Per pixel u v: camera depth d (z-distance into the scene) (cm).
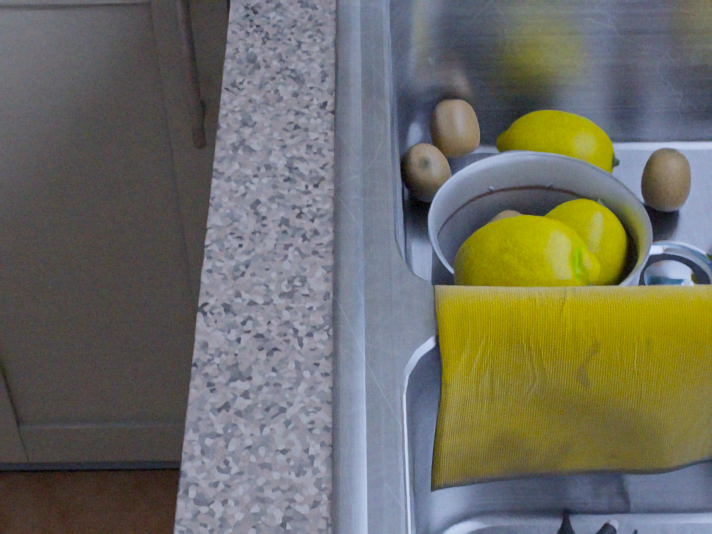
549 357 74.6
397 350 73.0
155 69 124.1
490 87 107.8
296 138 86.5
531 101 108.7
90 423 162.2
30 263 142.5
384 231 79.8
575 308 73.9
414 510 76.3
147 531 171.3
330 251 79.0
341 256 78.1
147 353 153.2
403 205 106.0
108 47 122.3
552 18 103.6
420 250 103.2
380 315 74.9
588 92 108.2
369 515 65.4
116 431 162.4
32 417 161.6
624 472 80.8
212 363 72.9
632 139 111.3
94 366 154.8
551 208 100.3
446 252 99.4
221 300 76.3
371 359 72.6
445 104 105.7
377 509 65.6
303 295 76.4
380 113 87.8
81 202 136.2
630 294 74.7
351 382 71.2
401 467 67.4
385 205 81.4
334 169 84.3
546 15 103.4
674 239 103.6
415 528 76.0
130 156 131.8
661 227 104.5
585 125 102.1
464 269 81.9
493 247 80.3
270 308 75.8
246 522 65.5
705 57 105.9
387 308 75.3
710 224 104.7
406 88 105.6
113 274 143.8
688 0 102.5
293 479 67.3
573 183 97.8
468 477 79.7
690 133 110.9
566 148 101.0
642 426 77.7
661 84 107.6
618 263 92.8
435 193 104.2
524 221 80.9
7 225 138.5
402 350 73.0
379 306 75.4
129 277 144.1
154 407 160.3
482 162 96.8
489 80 107.4
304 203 82.0
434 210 93.5
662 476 82.9
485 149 111.5
